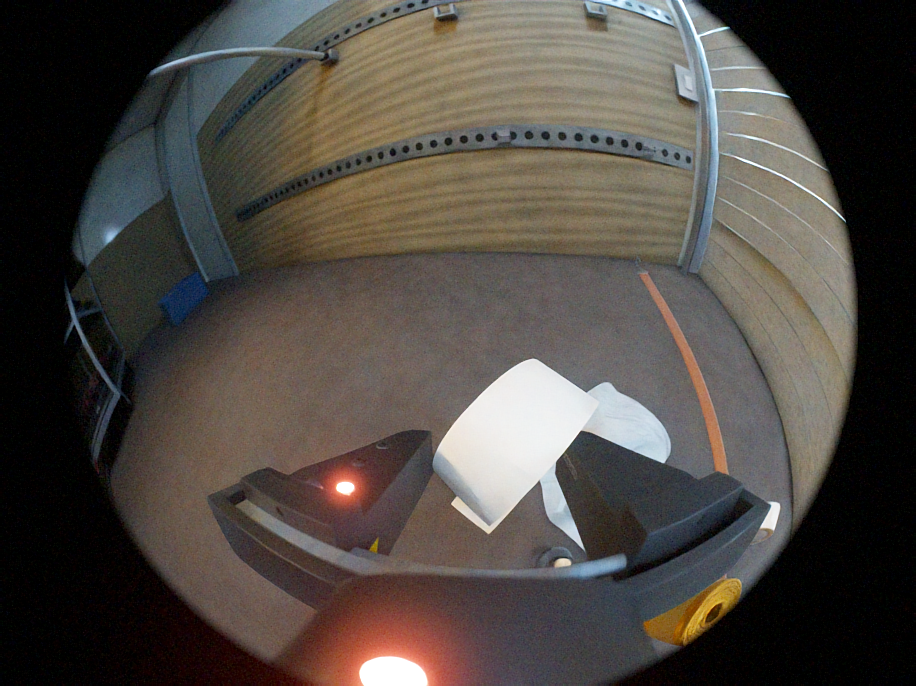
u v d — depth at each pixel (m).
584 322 0.521
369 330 0.598
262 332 0.669
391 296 0.710
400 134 0.637
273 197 0.868
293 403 0.435
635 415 0.281
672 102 0.324
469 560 0.209
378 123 0.617
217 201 0.939
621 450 0.075
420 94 0.535
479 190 0.721
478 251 0.867
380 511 0.054
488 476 0.086
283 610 0.093
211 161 0.739
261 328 0.690
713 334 0.406
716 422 0.254
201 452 0.307
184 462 0.267
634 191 0.573
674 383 0.349
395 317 0.626
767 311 0.262
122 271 0.612
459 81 0.490
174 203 0.987
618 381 0.387
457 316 0.596
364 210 0.853
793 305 0.161
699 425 0.268
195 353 0.639
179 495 0.186
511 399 0.100
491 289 0.669
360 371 0.493
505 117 0.546
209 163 0.748
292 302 0.794
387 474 0.070
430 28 0.359
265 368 0.529
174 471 0.232
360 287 0.786
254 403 0.436
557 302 0.589
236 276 1.333
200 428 0.362
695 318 0.461
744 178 0.254
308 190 0.829
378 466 0.075
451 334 0.549
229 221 1.031
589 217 0.680
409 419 0.394
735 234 0.368
